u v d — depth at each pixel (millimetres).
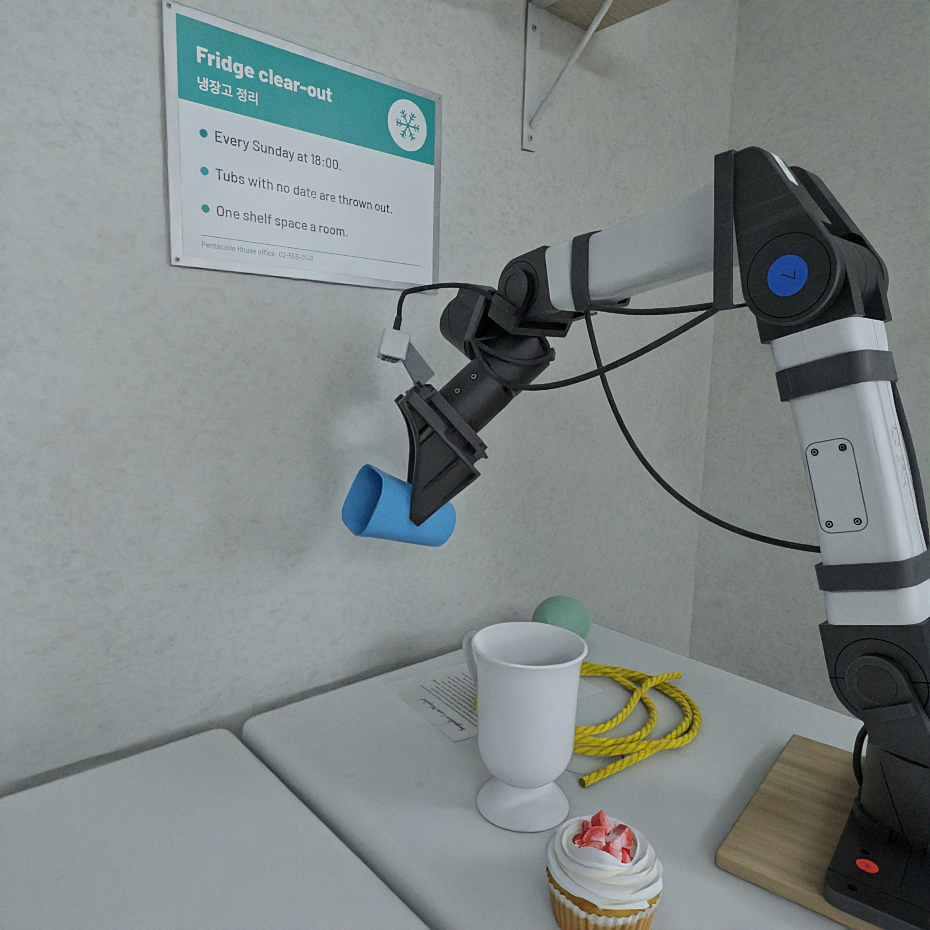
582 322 1054
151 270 647
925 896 402
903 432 483
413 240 826
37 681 628
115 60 606
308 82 716
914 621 428
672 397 1239
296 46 704
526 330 659
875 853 437
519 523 1019
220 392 704
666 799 522
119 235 625
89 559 643
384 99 777
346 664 849
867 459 446
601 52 1006
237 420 719
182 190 650
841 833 470
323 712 637
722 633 1335
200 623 721
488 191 901
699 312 1261
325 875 436
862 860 430
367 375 816
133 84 617
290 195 719
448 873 440
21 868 434
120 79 610
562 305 615
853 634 452
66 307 605
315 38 722
